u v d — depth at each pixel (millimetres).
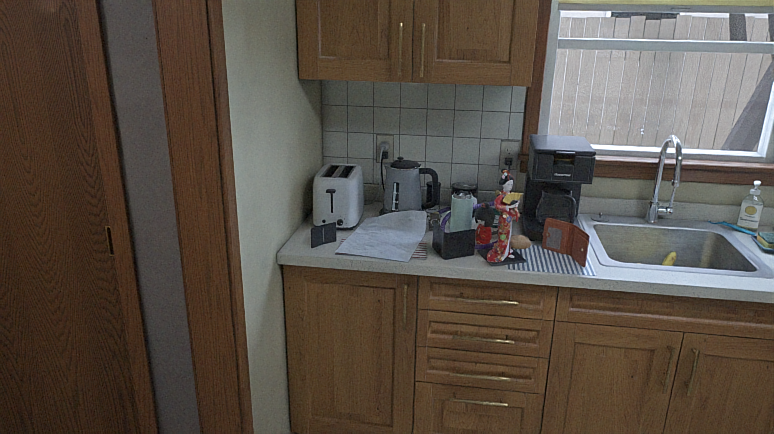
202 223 1514
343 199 2092
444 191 2407
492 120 2298
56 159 1705
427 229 2165
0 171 1748
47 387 2001
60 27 1571
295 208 2121
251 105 1642
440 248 1924
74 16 1555
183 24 1351
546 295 1885
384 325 2017
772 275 1823
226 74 1431
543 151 1951
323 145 2438
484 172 2371
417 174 2187
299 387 2154
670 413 1955
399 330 2011
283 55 1884
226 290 1570
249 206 1676
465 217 2033
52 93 1638
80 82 1614
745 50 2140
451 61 1946
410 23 1924
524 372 1992
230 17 1468
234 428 1722
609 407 1984
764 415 1910
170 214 1634
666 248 2235
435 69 1960
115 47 1499
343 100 2363
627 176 2281
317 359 2105
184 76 1392
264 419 1929
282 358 2082
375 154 2416
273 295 1939
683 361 1886
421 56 1911
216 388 1684
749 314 1805
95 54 1499
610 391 1964
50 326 1912
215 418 1721
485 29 1896
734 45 2141
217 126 1426
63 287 1852
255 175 1707
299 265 1938
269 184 1831
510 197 1833
